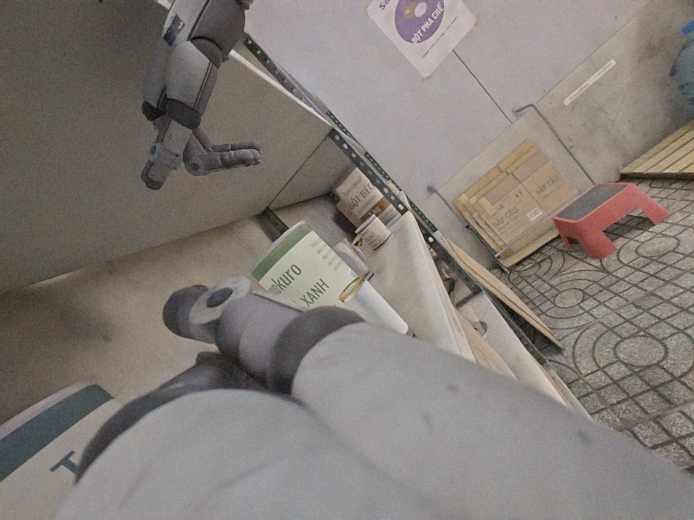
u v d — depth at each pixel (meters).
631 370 0.859
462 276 0.923
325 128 0.784
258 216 0.951
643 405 0.773
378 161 1.850
